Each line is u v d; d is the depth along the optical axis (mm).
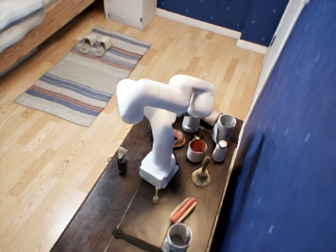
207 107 951
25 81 2247
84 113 2084
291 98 816
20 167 1774
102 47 2586
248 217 801
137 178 1226
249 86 2467
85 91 2232
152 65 2529
